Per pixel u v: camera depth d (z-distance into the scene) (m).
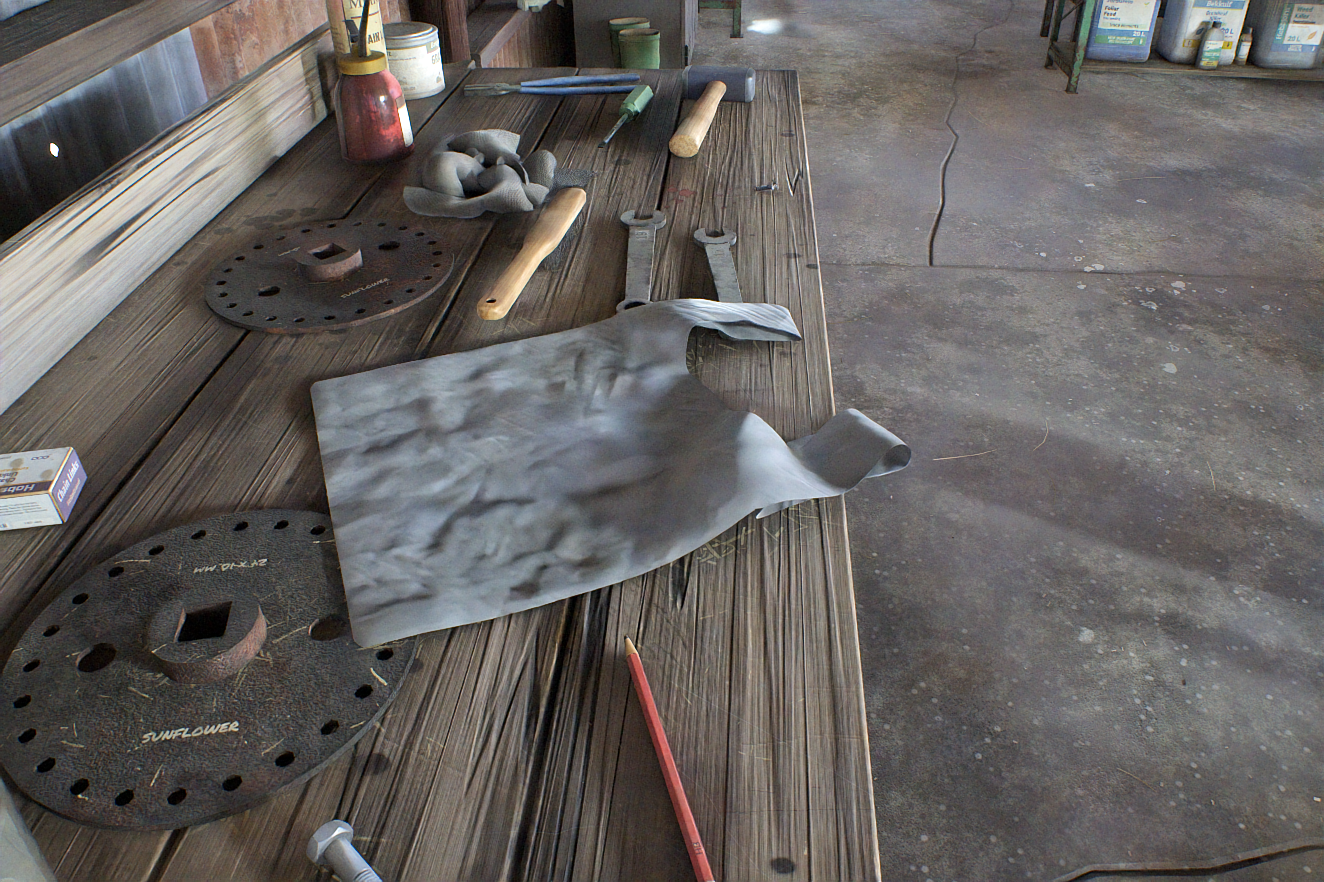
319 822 0.451
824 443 0.668
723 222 0.994
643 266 0.900
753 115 1.271
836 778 0.468
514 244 0.959
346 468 0.663
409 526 0.612
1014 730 1.501
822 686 0.513
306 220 1.017
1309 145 3.648
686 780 0.468
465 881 0.427
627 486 0.640
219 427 0.711
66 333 0.799
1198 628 1.664
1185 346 2.430
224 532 0.609
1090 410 2.204
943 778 1.434
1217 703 1.533
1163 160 3.497
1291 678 1.569
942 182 3.330
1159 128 3.787
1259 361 2.370
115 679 0.513
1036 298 2.639
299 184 1.101
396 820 0.452
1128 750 1.466
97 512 0.637
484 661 0.530
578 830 0.447
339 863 0.418
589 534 0.606
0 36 1.007
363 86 1.098
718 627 0.548
